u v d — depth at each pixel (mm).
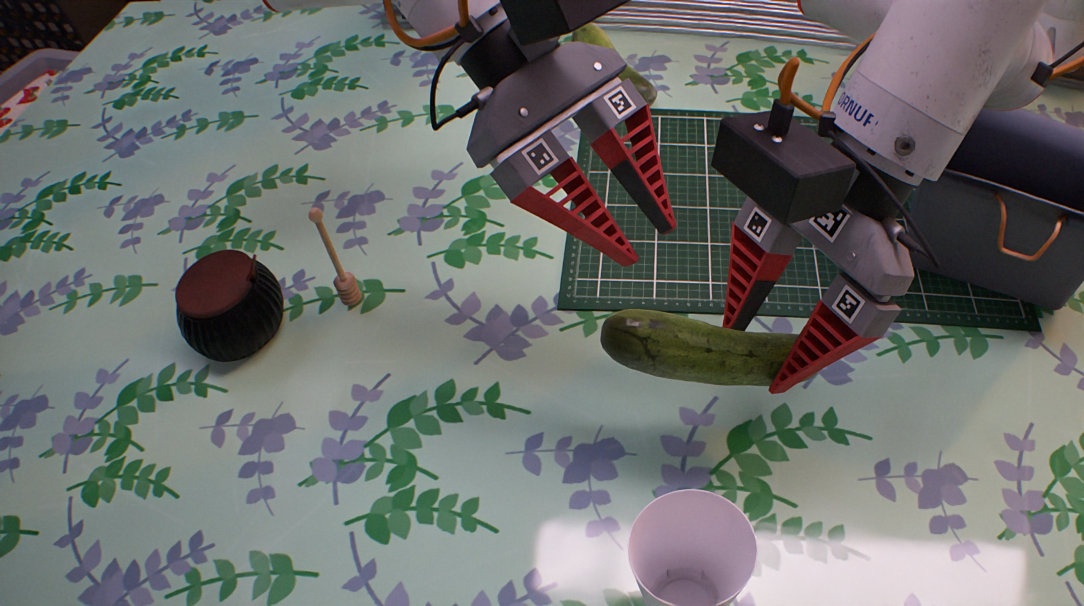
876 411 628
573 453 597
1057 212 583
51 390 610
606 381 633
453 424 606
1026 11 371
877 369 650
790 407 626
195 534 546
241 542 545
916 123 411
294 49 896
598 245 496
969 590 549
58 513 547
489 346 647
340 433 598
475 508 570
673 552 523
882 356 657
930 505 585
